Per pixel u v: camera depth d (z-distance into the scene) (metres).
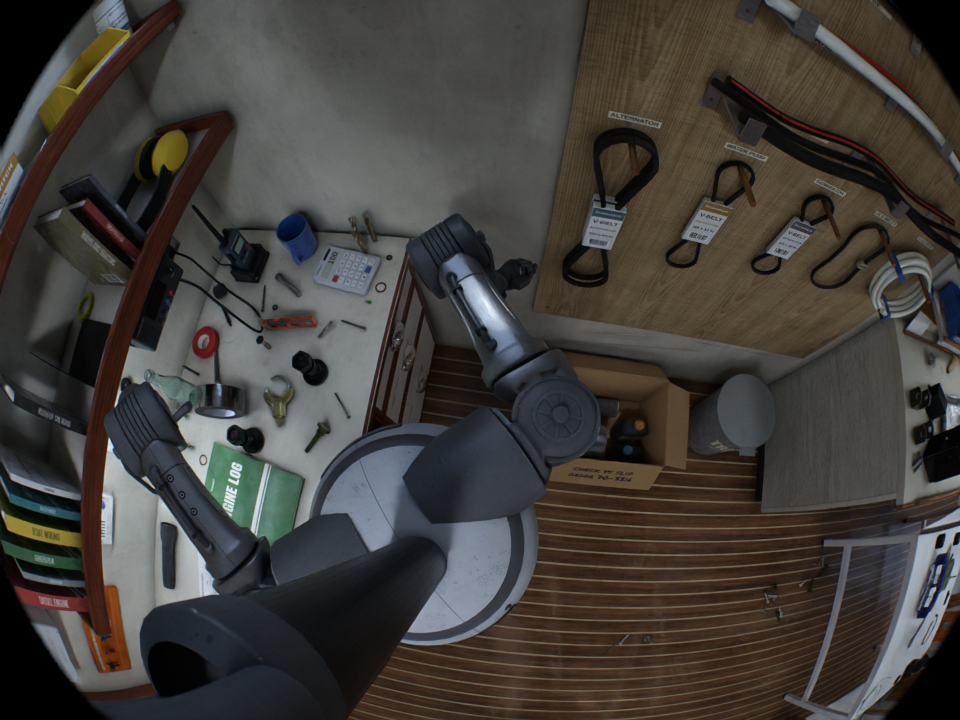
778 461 1.425
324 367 0.899
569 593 1.447
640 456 1.437
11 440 0.291
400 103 0.626
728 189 0.661
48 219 0.302
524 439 0.396
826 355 1.206
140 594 0.649
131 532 0.672
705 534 1.504
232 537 0.351
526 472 0.386
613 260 0.971
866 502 0.841
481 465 0.382
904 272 0.579
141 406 0.333
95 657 0.333
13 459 0.247
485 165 0.760
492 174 0.782
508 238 0.985
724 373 1.578
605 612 1.417
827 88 0.370
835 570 1.391
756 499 1.525
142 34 0.279
